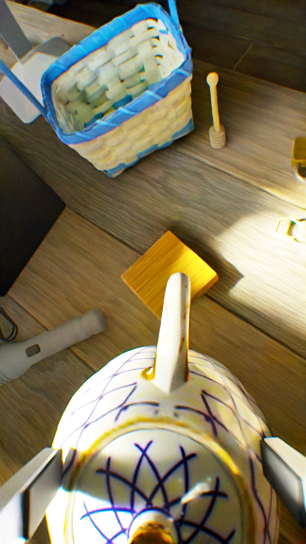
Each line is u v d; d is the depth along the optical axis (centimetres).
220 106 47.4
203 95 48.9
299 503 8.8
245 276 39.1
